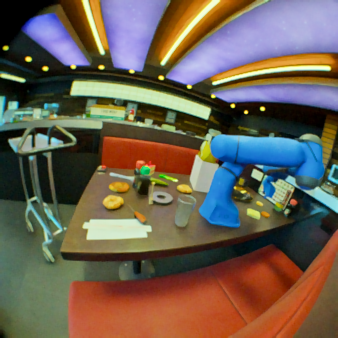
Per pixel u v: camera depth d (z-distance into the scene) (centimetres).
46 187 108.8
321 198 77.4
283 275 74.8
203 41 134.0
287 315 13.8
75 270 73.6
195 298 53.1
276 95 248.0
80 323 24.4
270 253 95.1
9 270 30.1
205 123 688.8
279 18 49.0
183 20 104.0
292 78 163.4
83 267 79.8
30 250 59.0
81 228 36.6
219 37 117.0
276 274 75.2
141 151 137.8
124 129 121.8
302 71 140.8
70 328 20.6
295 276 74.5
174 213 63.5
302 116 338.4
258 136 584.1
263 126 554.4
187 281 61.0
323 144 255.9
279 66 152.8
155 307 44.0
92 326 26.0
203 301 52.4
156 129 136.6
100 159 122.9
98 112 134.7
